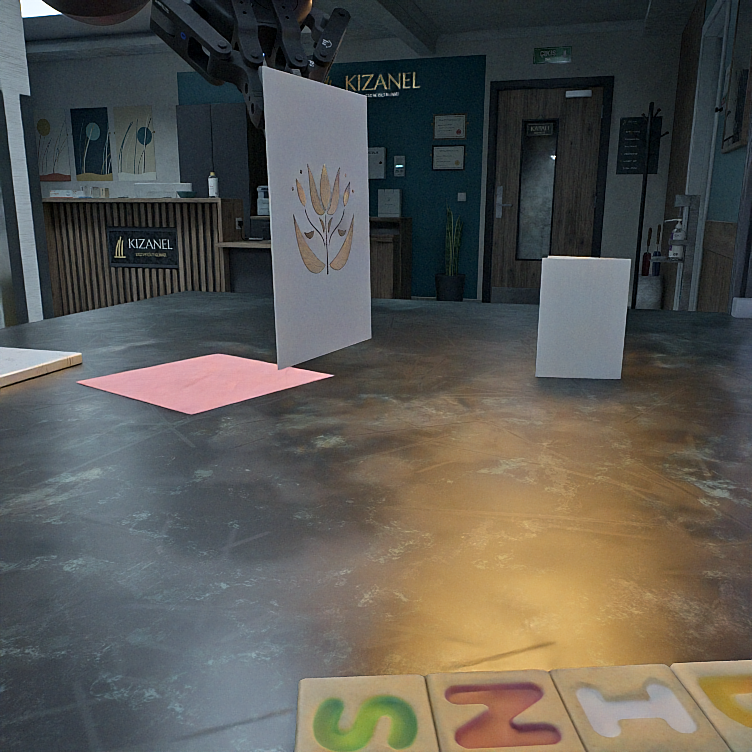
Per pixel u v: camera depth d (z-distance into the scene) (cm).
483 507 50.1
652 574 41.0
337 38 45.1
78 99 803.2
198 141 721.6
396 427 68.3
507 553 43.4
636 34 625.0
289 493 52.4
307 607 37.4
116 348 105.9
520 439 64.9
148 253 545.4
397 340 113.4
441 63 678.7
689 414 73.1
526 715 28.3
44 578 40.2
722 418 71.7
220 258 511.1
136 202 541.3
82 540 44.8
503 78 665.4
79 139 813.5
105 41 731.7
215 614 36.7
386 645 34.2
